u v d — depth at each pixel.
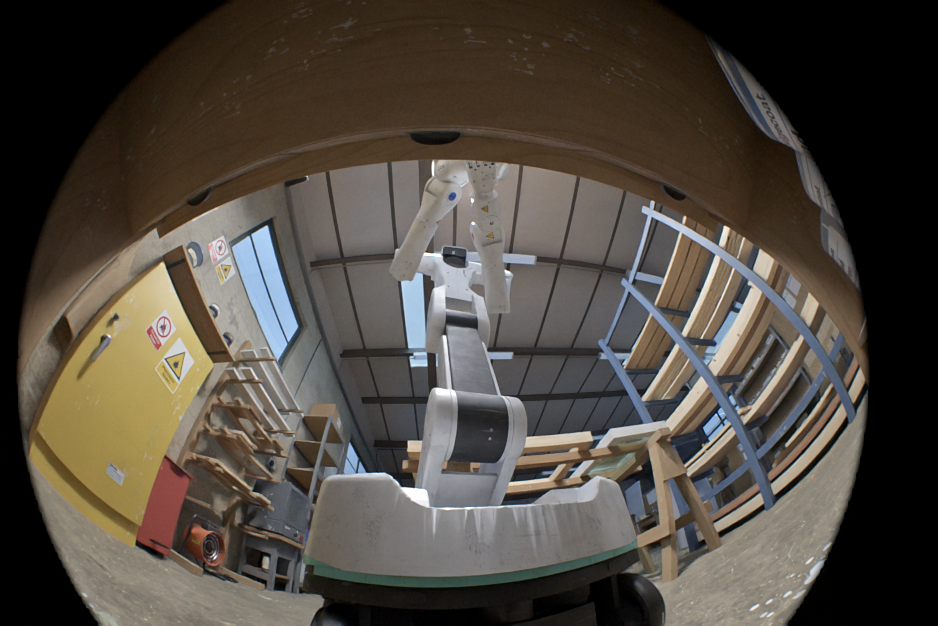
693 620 0.164
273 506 1.579
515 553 0.247
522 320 3.919
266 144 0.265
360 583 0.225
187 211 0.401
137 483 0.441
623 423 6.279
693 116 0.162
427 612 0.299
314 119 0.255
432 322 0.831
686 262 1.355
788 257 0.164
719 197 0.272
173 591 0.251
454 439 0.501
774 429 1.558
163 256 0.816
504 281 0.896
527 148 0.408
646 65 0.121
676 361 1.549
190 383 0.842
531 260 2.875
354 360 4.502
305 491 2.481
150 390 0.592
